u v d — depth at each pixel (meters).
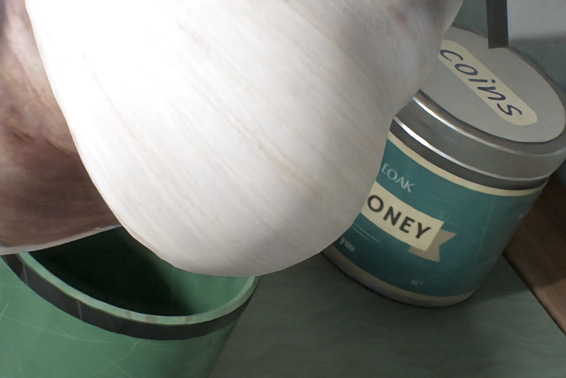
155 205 0.113
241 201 0.112
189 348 0.417
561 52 0.739
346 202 0.119
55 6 0.111
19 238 0.139
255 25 0.110
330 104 0.114
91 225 0.143
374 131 0.119
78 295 0.398
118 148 0.111
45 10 0.112
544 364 0.614
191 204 0.112
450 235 0.584
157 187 0.112
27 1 0.113
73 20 0.111
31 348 0.411
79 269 0.492
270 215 0.114
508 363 0.604
